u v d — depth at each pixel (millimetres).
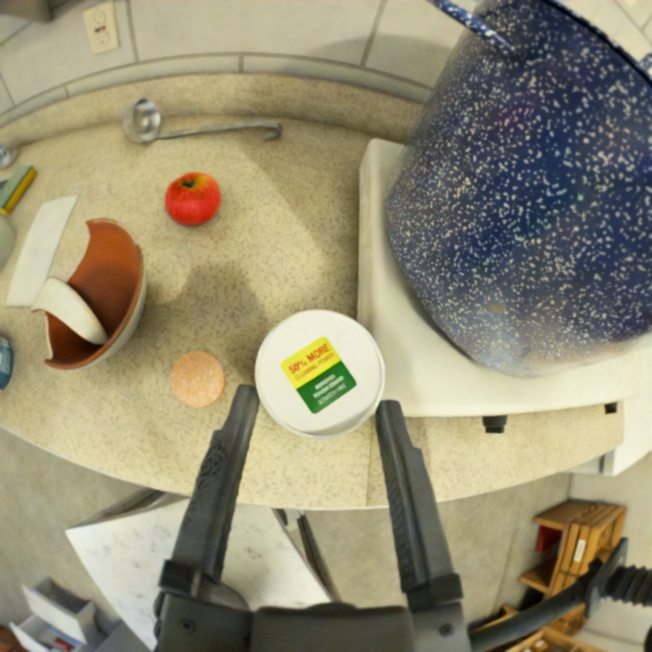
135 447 261
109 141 373
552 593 726
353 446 307
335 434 136
